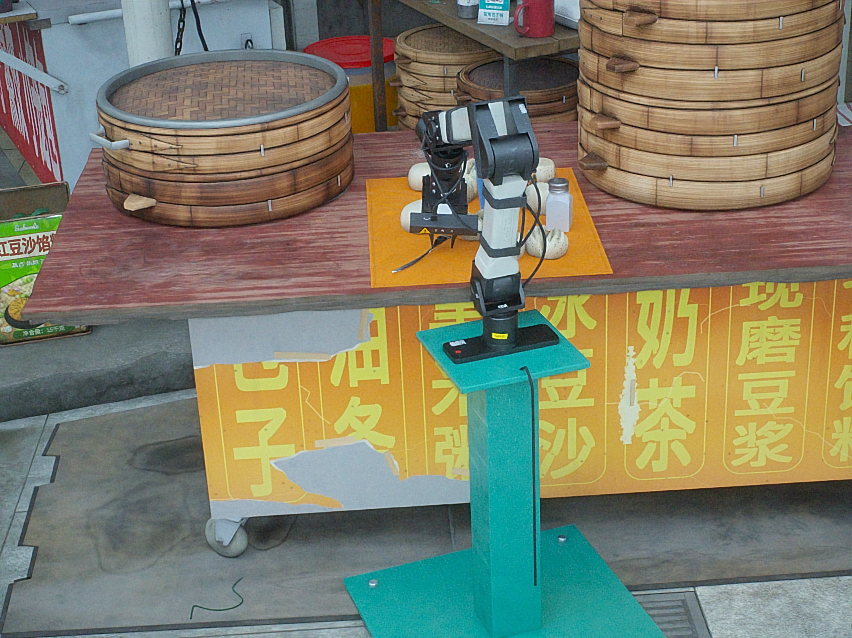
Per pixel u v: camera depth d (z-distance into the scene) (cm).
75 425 379.9
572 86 409.6
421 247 294.9
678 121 297.2
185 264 292.9
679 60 292.2
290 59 339.8
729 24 287.4
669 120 297.8
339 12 676.2
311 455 310.5
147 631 304.8
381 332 299.6
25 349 399.5
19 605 313.8
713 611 302.8
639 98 299.6
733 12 286.4
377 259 290.6
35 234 391.1
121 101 317.6
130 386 390.7
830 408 311.8
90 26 447.3
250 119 299.3
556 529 327.4
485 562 290.0
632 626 296.6
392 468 312.6
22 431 379.0
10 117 527.8
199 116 305.2
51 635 304.6
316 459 311.0
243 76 323.6
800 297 300.8
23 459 367.1
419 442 310.5
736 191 301.7
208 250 298.5
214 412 305.3
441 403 306.9
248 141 300.4
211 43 464.4
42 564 326.6
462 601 306.0
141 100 315.6
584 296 298.5
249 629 303.9
